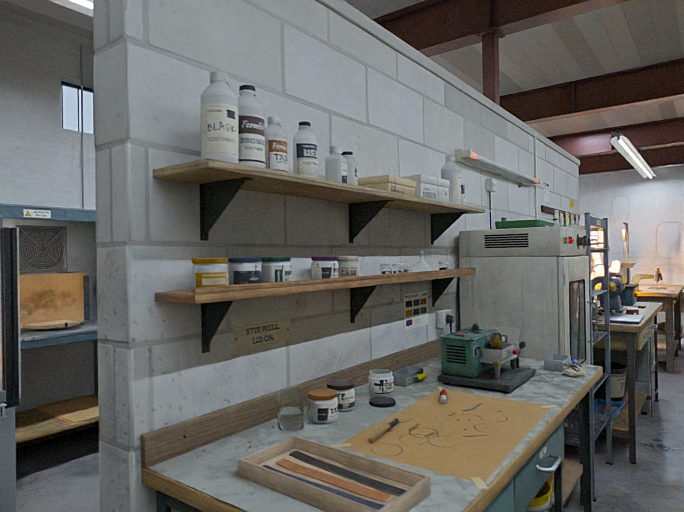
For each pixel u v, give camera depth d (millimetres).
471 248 2373
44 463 3214
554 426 1373
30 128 3575
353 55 1775
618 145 5986
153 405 1123
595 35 3844
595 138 6873
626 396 3809
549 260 2160
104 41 1132
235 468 1071
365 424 1337
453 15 3223
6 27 3462
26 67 3560
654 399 4265
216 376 1266
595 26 3690
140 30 1109
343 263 1552
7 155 3456
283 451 1127
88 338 3252
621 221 9018
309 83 1575
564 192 4293
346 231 1725
